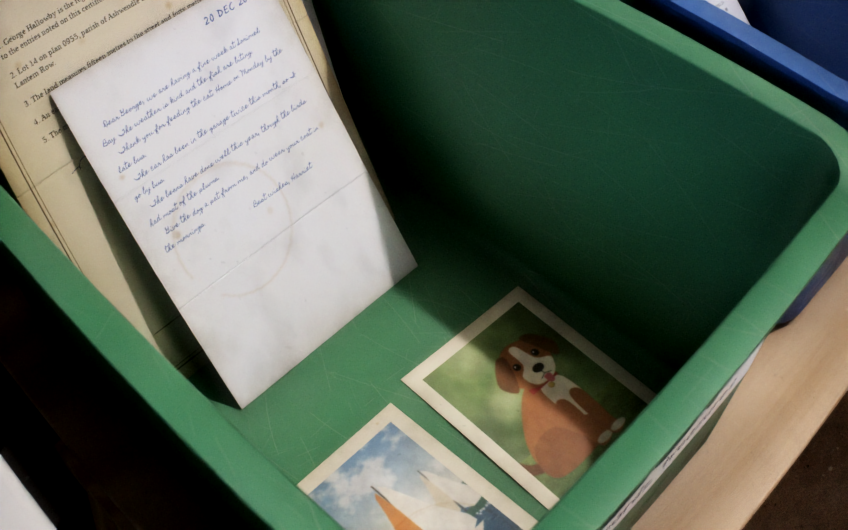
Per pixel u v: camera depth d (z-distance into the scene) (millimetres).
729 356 341
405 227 655
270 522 302
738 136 450
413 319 607
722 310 520
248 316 566
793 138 427
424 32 575
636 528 522
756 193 460
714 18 470
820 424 562
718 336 347
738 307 355
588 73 500
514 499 528
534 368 582
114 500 533
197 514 528
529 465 540
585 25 483
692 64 448
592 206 553
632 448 318
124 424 564
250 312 566
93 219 526
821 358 592
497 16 524
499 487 533
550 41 506
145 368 339
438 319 607
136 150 524
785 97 432
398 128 648
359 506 525
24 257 372
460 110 591
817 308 617
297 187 582
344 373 582
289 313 581
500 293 620
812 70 446
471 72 565
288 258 580
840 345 598
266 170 570
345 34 633
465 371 581
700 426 468
